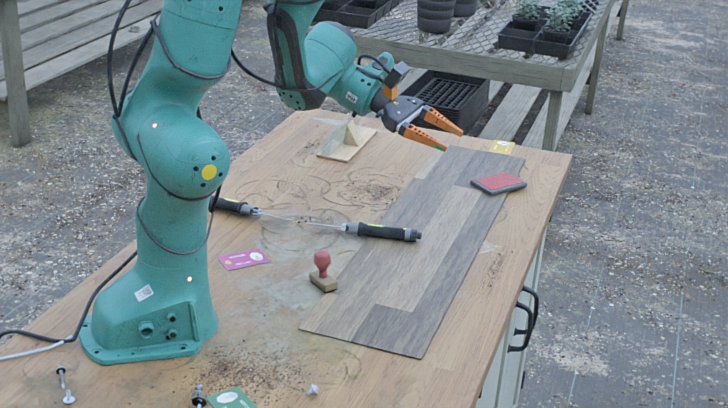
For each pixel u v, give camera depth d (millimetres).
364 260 1830
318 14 3693
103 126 4714
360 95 1827
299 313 1656
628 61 6287
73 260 3533
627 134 5073
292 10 1591
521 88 4880
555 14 3425
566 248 3865
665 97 5667
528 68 3439
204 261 1527
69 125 4698
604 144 4922
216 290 1706
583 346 3234
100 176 4194
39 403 1395
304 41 1777
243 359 1525
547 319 3373
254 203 2029
